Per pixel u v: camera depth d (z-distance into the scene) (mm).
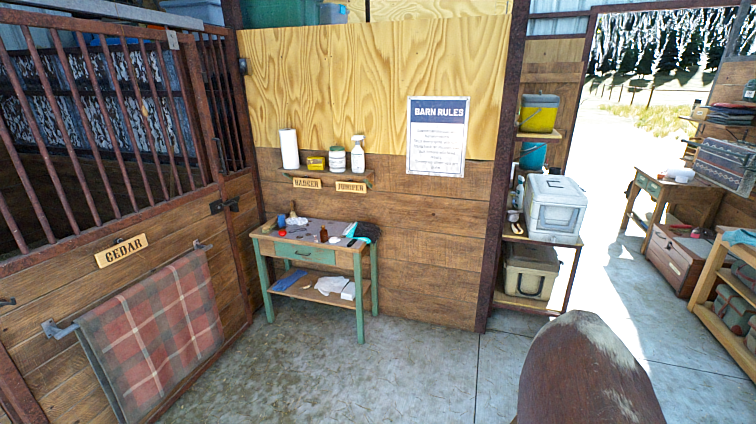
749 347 2302
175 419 1985
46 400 1421
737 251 2397
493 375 2259
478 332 2628
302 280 2752
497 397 2104
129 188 1668
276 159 2598
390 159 2314
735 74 3380
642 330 2648
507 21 1811
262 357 2423
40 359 1385
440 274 2539
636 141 10343
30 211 3776
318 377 2256
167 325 1811
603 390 894
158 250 1849
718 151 2772
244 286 2567
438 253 2475
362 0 5445
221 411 2031
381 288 2760
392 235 2537
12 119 3478
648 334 2606
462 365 2340
